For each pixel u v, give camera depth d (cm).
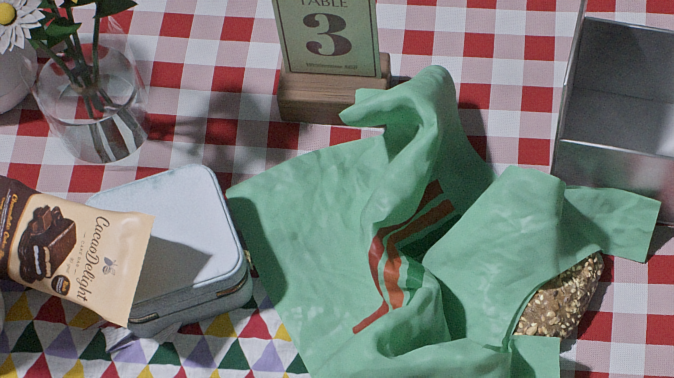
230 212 92.9
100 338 88.6
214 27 99.6
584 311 87.8
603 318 89.0
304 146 95.1
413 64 98.0
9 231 87.8
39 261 85.1
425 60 98.1
